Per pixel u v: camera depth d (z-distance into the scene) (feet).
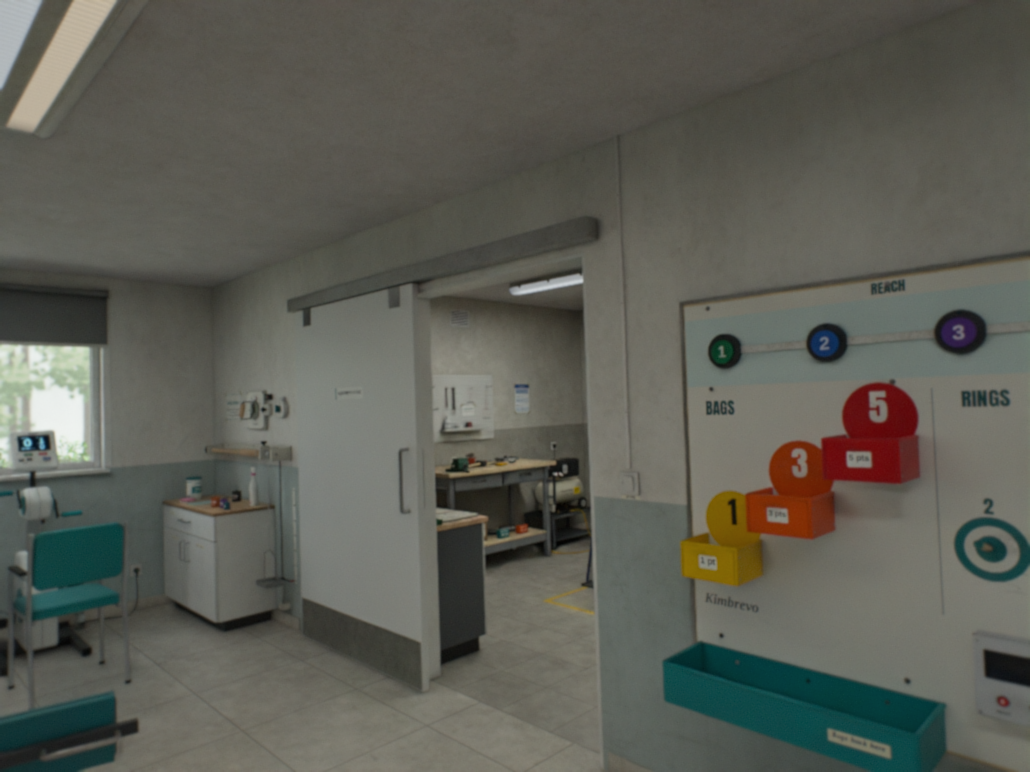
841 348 6.515
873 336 6.333
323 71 6.749
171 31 5.955
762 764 7.288
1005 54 5.750
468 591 13.019
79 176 9.486
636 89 7.365
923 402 6.070
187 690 11.741
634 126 8.367
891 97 6.378
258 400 15.980
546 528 20.955
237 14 5.731
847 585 6.534
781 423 6.993
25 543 14.149
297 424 14.807
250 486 15.519
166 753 9.591
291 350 15.002
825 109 6.809
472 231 10.655
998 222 5.787
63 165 9.051
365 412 12.503
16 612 11.954
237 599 14.911
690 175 7.899
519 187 9.908
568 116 8.009
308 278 14.445
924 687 6.067
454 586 12.785
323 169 9.522
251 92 7.146
